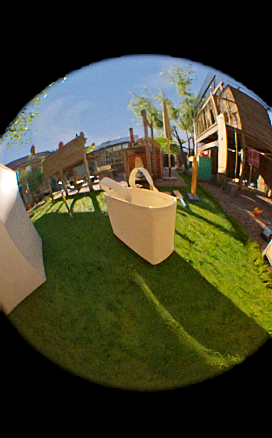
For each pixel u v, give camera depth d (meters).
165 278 0.417
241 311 0.184
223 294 0.289
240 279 0.314
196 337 0.171
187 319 0.246
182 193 1.417
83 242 0.666
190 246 0.565
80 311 0.269
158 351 0.149
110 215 0.602
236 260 0.397
